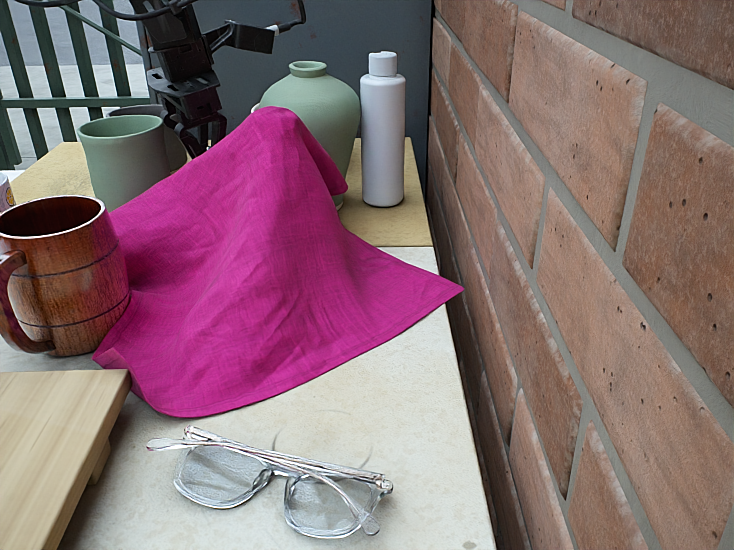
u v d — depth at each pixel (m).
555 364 0.340
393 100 0.679
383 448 0.411
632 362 0.244
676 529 0.211
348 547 0.348
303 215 0.531
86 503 0.376
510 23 0.431
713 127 0.187
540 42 0.360
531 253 0.391
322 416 0.438
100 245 0.476
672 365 0.213
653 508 0.228
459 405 0.446
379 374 0.477
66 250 0.456
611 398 0.266
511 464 0.446
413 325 0.533
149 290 0.583
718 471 0.185
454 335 0.755
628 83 0.241
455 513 0.366
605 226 0.265
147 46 0.942
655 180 0.218
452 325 0.771
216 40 0.680
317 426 0.430
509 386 0.454
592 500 0.285
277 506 0.372
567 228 0.321
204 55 0.669
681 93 0.206
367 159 0.717
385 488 0.366
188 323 0.481
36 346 0.469
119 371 0.431
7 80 4.916
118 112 0.843
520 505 0.436
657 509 0.225
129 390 0.434
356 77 0.962
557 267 0.339
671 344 0.215
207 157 0.569
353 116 0.672
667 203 0.209
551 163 0.342
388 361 0.491
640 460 0.238
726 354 0.176
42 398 0.408
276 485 0.386
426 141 1.013
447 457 0.404
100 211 0.484
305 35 0.932
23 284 0.460
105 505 0.375
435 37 0.900
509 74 0.446
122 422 0.436
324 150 0.607
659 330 0.224
